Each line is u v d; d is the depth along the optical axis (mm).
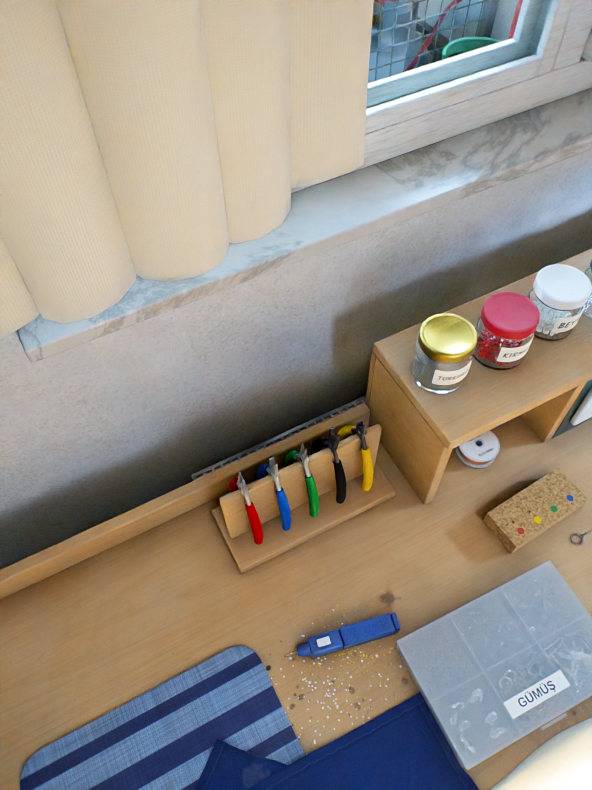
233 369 820
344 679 666
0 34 304
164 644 690
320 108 492
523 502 753
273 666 675
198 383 807
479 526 760
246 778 612
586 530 754
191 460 939
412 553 742
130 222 442
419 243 809
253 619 703
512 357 670
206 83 388
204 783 612
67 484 835
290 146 483
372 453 750
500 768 618
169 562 742
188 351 751
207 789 609
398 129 732
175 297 644
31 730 644
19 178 362
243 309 742
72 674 674
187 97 376
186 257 472
